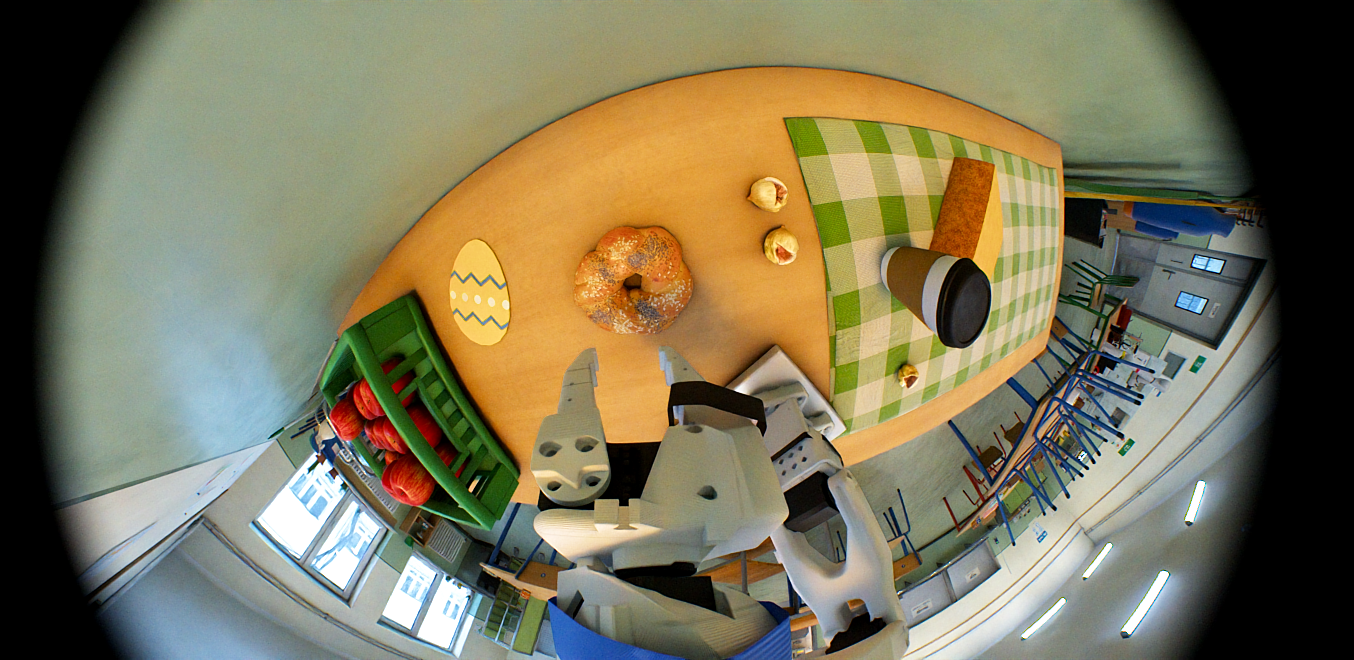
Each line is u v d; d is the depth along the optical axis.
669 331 0.248
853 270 0.199
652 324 0.219
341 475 1.381
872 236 0.183
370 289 0.265
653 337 0.252
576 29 0.065
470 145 0.145
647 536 0.054
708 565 2.276
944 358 0.217
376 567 1.222
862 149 0.147
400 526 1.948
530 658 1.960
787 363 0.229
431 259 0.237
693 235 0.210
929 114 0.101
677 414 0.118
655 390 0.277
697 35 0.089
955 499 1.809
